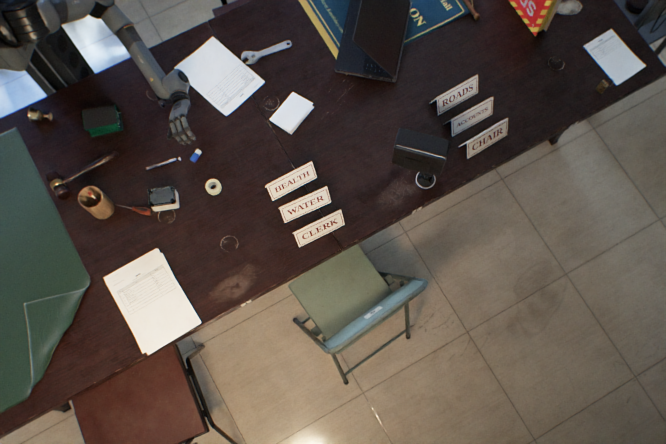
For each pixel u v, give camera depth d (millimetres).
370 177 2009
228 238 1948
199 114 2051
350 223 1969
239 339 2629
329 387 2587
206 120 2046
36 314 1874
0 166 1991
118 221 1954
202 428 2064
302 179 1974
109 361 1847
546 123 2069
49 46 1917
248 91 2073
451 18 2158
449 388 2597
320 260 1938
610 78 2020
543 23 2099
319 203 1962
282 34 2131
